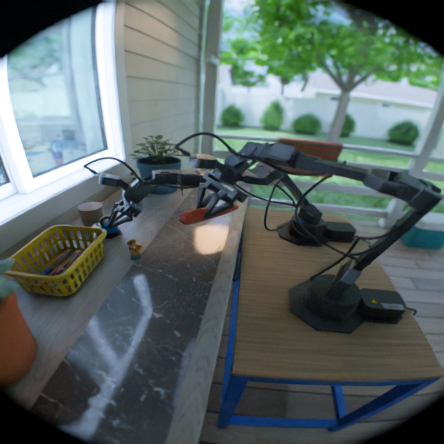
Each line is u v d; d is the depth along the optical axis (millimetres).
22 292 504
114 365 380
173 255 660
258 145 541
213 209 615
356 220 2679
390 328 616
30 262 533
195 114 2067
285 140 2145
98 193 938
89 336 425
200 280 579
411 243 2200
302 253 913
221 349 1242
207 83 1948
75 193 800
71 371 361
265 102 11708
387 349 557
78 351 395
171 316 481
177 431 296
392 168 2203
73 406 310
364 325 625
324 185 2400
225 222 841
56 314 462
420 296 1640
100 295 519
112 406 319
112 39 791
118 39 814
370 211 2501
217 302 522
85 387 340
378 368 511
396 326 621
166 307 501
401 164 6180
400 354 543
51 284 467
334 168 480
